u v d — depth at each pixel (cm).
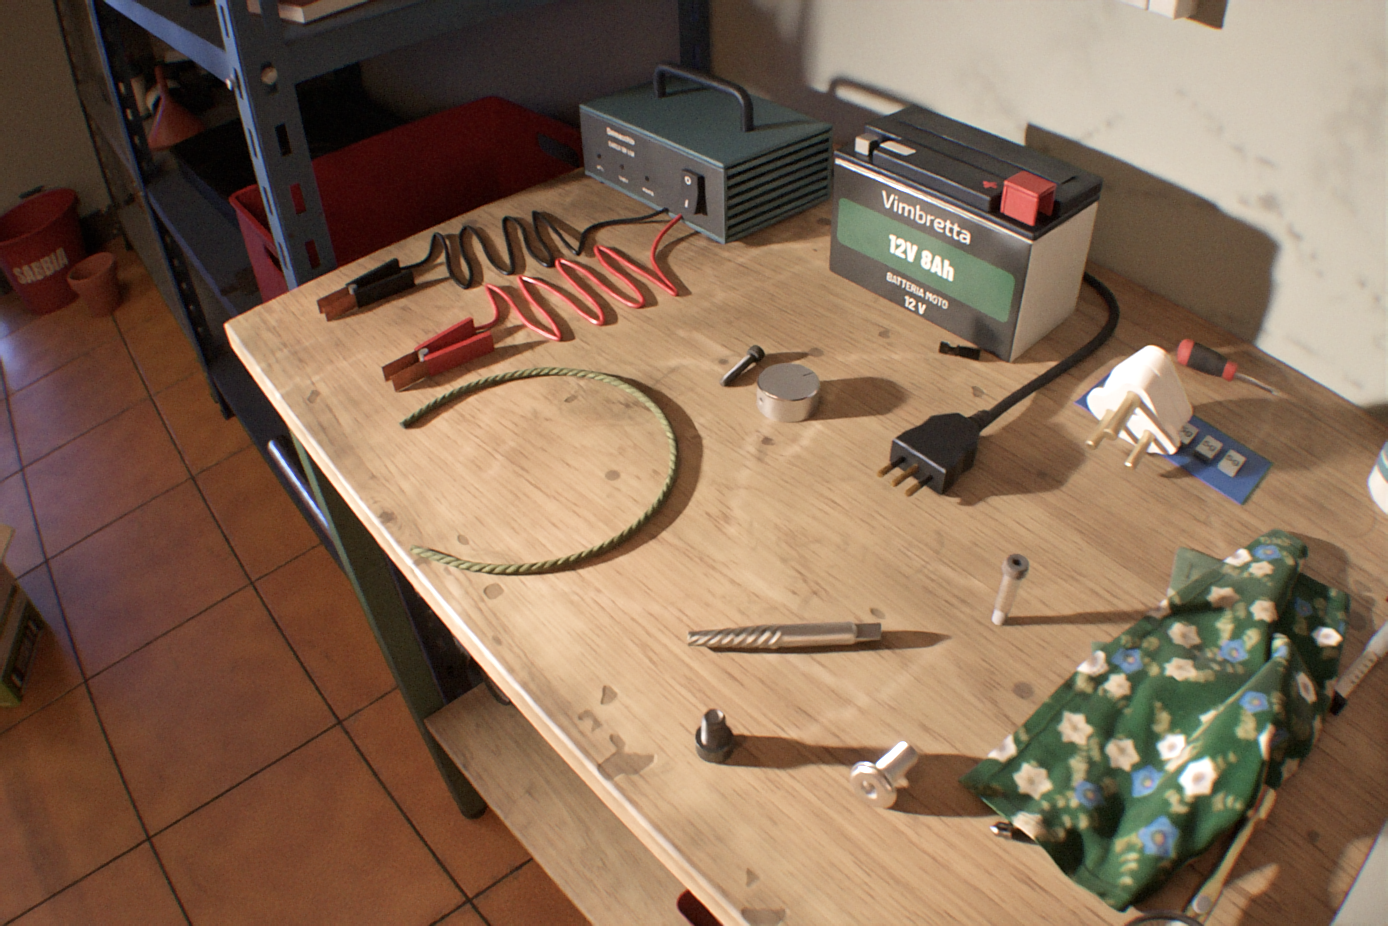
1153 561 45.4
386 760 120.1
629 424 54.2
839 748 38.6
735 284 64.7
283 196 66.6
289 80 61.8
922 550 46.7
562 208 73.7
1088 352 57.7
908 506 48.9
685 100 72.3
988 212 53.0
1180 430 52.1
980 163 55.6
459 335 60.0
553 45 108.0
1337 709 37.2
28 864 102.7
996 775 36.9
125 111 132.4
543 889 106.9
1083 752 37.4
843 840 35.5
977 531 47.5
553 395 56.3
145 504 157.4
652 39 93.9
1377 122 44.6
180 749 119.5
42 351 197.4
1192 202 58.4
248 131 63.9
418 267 67.9
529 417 54.8
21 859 103.1
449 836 112.0
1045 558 46.0
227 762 118.5
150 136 158.6
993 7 62.6
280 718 124.4
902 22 69.7
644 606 44.6
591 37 101.6
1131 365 48.7
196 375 185.8
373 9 65.7
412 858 109.4
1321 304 53.8
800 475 50.8
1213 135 54.5
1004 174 54.5
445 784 117.6
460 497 50.1
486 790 90.5
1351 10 42.3
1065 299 59.2
